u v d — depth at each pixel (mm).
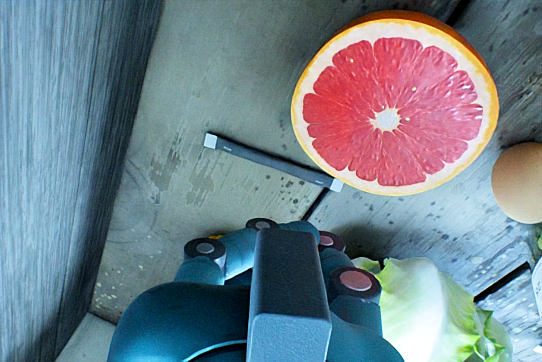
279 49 286
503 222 326
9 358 462
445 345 275
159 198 407
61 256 465
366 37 223
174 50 306
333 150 272
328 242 217
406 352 274
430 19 219
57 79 272
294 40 280
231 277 206
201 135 348
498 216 324
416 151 257
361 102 246
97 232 568
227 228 409
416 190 275
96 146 404
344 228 371
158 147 368
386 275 306
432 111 239
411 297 292
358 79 238
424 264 314
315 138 270
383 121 251
